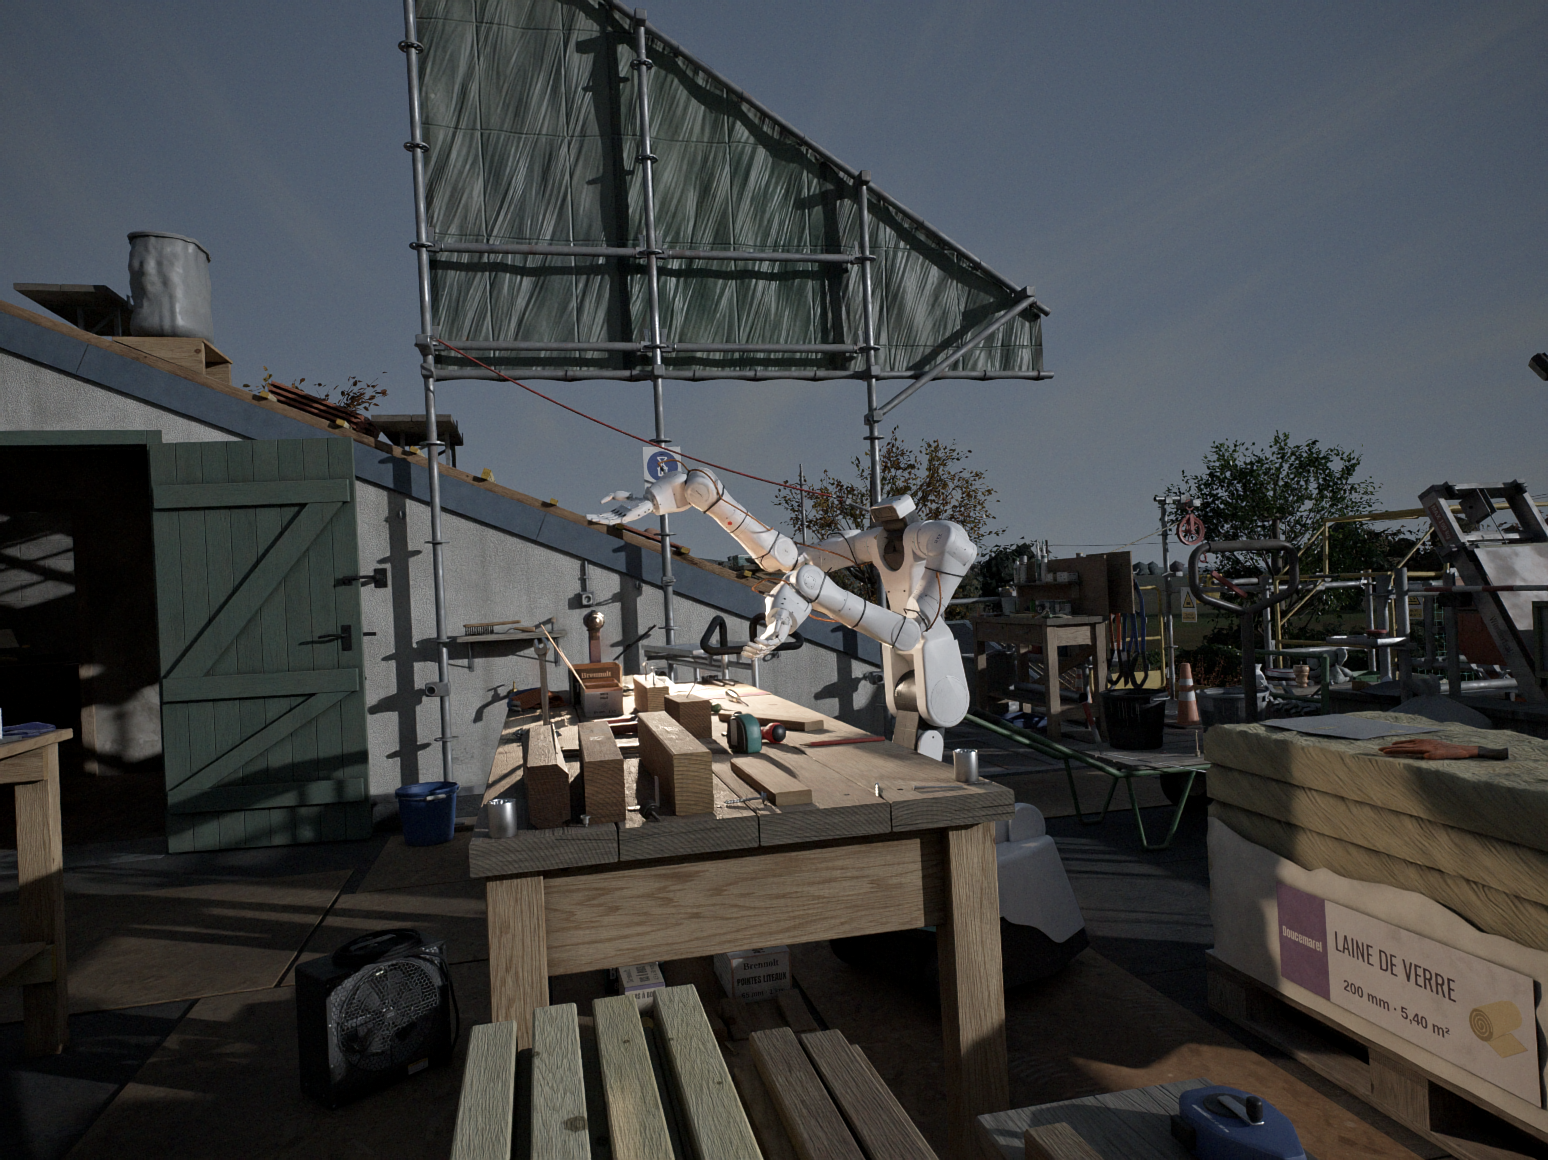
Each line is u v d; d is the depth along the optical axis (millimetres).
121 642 7740
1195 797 4829
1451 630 4845
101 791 6986
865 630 2609
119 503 7748
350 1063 2364
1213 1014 2622
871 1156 746
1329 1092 2215
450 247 5204
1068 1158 814
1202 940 3146
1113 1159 857
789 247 5761
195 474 4981
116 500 7744
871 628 2605
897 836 1403
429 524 5309
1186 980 2845
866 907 1392
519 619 5406
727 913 1348
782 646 3514
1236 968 2541
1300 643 7591
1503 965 1840
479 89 5407
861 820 1332
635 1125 735
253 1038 2749
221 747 4985
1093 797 5183
